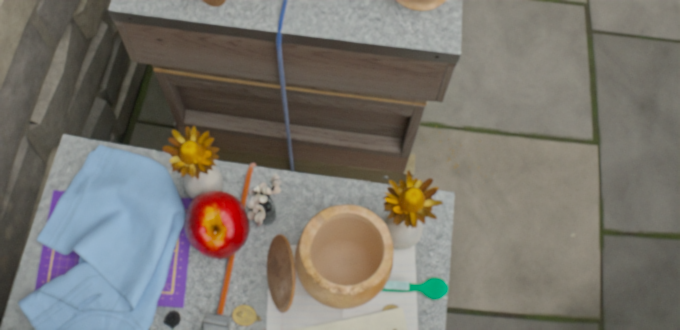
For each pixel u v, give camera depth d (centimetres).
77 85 145.3
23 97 120.4
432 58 92.9
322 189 80.4
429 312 71.4
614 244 156.6
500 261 155.9
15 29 113.0
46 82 130.0
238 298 72.9
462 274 154.6
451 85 184.7
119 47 166.4
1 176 112.6
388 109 112.0
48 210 79.0
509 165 170.5
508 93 182.7
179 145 71.4
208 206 72.0
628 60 187.5
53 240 76.3
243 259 75.5
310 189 80.4
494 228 160.9
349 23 94.1
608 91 181.9
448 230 76.9
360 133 127.3
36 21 124.3
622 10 197.7
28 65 121.6
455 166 170.9
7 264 115.8
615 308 147.2
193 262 75.4
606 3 199.4
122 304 70.9
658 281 150.1
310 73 102.0
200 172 74.7
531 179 168.0
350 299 64.0
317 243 72.9
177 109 125.8
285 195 80.0
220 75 111.5
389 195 68.0
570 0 200.7
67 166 82.4
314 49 96.1
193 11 95.8
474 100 181.8
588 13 198.0
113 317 70.5
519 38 192.9
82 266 73.3
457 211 163.9
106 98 162.5
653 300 147.4
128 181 79.1
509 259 156.1
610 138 173.6
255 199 72.4
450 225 77.2
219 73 106.7
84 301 71.5
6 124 114.4
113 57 163.7
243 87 113.8
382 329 70.3
